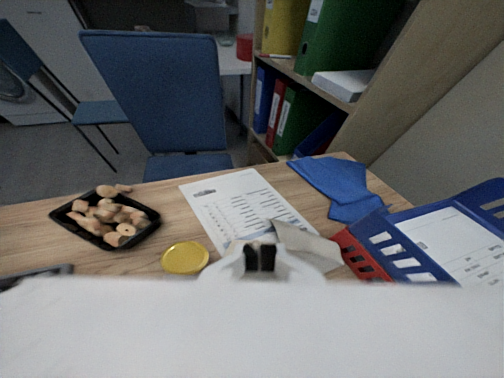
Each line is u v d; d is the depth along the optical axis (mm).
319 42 477
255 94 872
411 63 353
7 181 1288
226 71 823
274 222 299
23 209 322
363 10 444
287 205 355
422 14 279
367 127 498
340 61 543
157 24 1618
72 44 1332
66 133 1666
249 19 1071
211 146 833
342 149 564
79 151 1522
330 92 478
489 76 397
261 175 405
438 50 344
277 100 711
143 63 526
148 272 268
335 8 423
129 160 1485
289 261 74
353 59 550
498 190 246
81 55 1397
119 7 1472
